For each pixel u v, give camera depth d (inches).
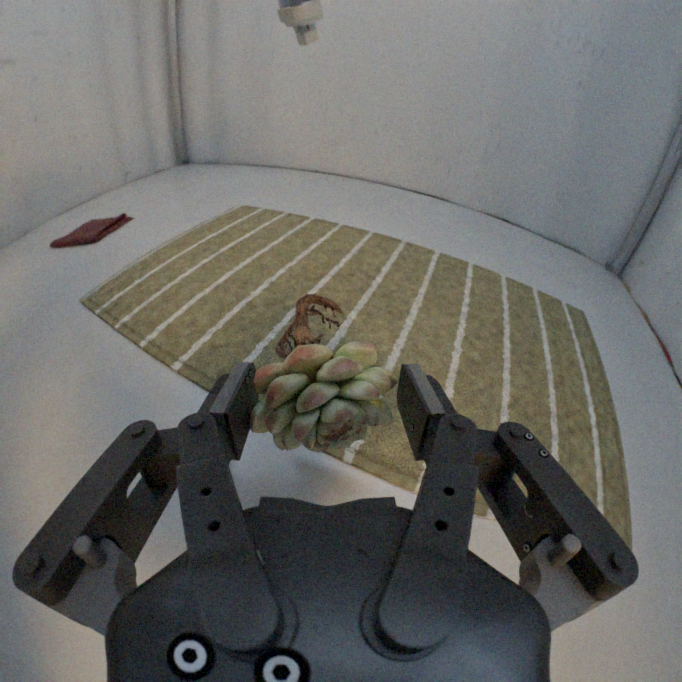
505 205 22.16
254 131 27.46
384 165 24.68
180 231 15.60
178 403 7.46
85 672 2.15
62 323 9.25
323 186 23.45
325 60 19.23
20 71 9.33
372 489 6.32
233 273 12.03
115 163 24.38
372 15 14.72
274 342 9.26
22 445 5.33
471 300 11.99
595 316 12.93
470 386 8.55
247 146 29.22
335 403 3.86
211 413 3.31
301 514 2.13
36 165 15.71
